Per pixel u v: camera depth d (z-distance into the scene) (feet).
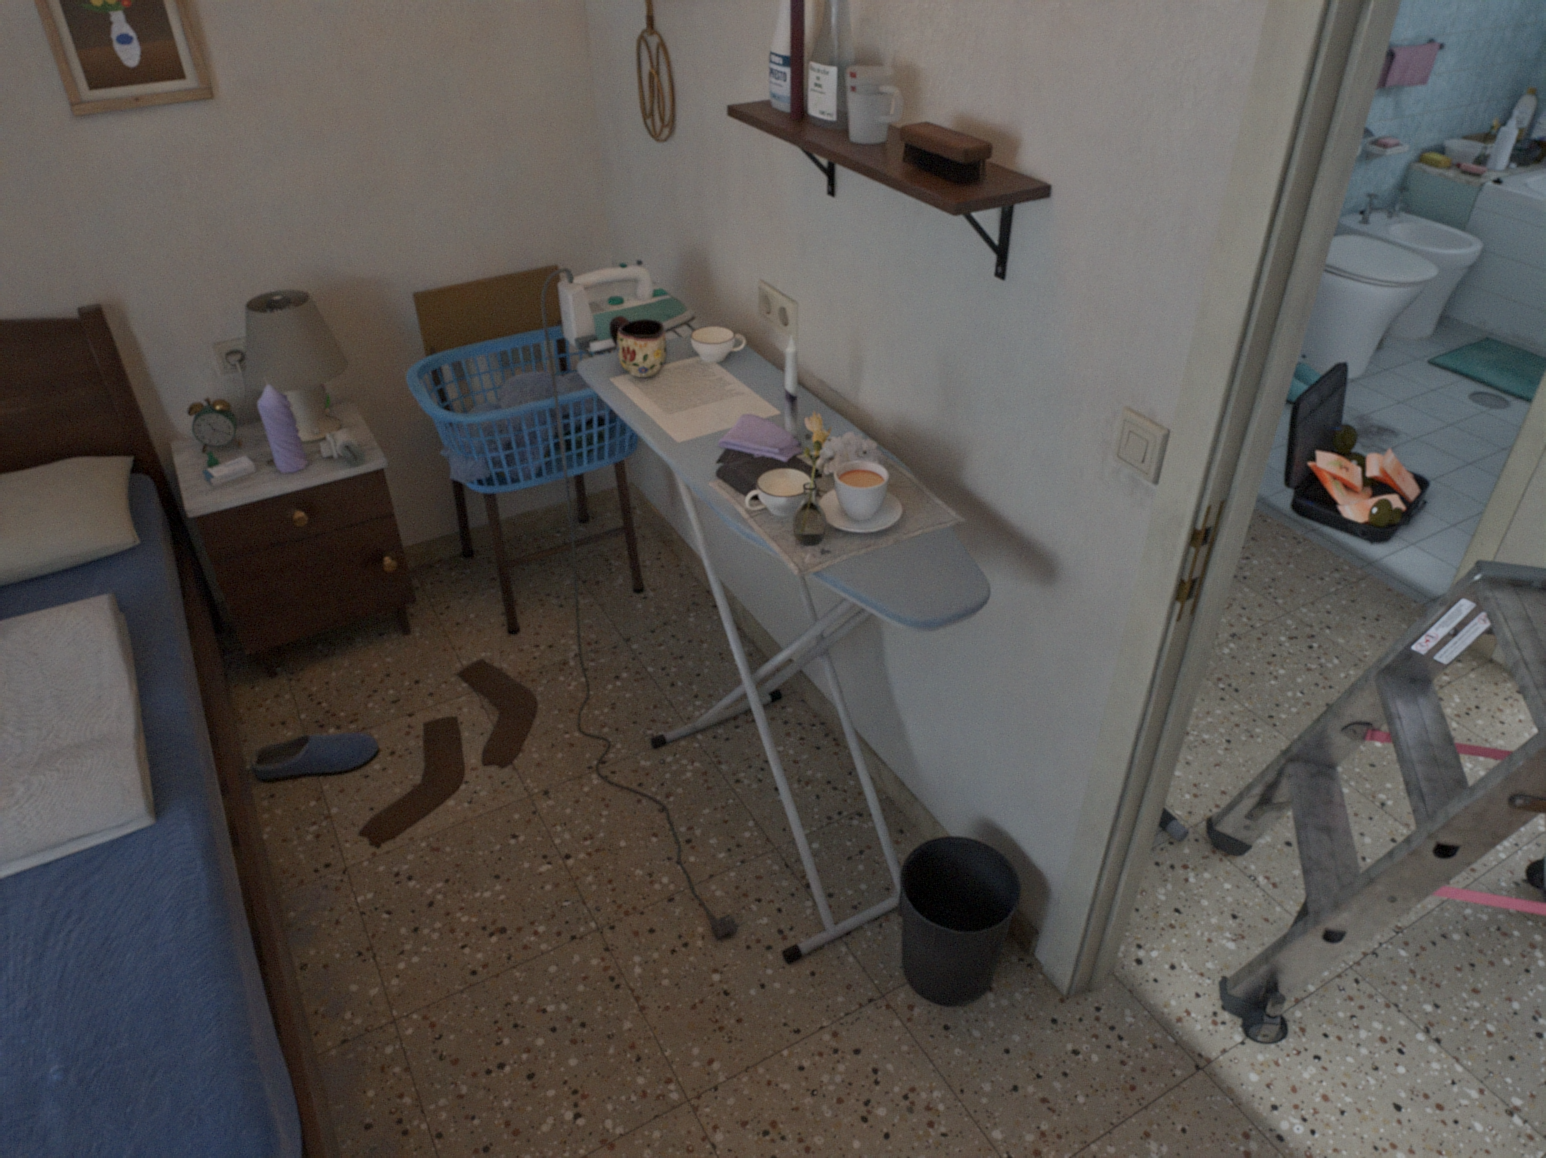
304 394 8.274
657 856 7.394
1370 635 9.271
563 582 9.965
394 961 6.729
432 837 7.535
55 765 5.529
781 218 6.757
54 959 4.781
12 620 6.254
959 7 4.804
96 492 7.396
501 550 8.901
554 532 10.638
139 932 4.893
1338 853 6.174
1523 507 8.413
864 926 6.927
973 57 4.825
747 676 6.754
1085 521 5.114
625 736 8.337
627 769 8.055
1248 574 10.005
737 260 7.458
